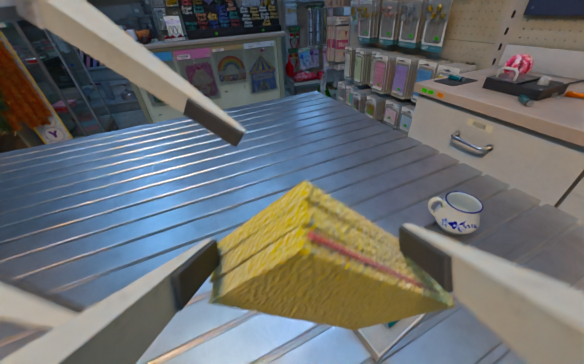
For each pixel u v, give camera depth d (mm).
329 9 3257
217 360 293
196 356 298
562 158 508
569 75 728
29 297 55
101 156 740
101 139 843
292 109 991
